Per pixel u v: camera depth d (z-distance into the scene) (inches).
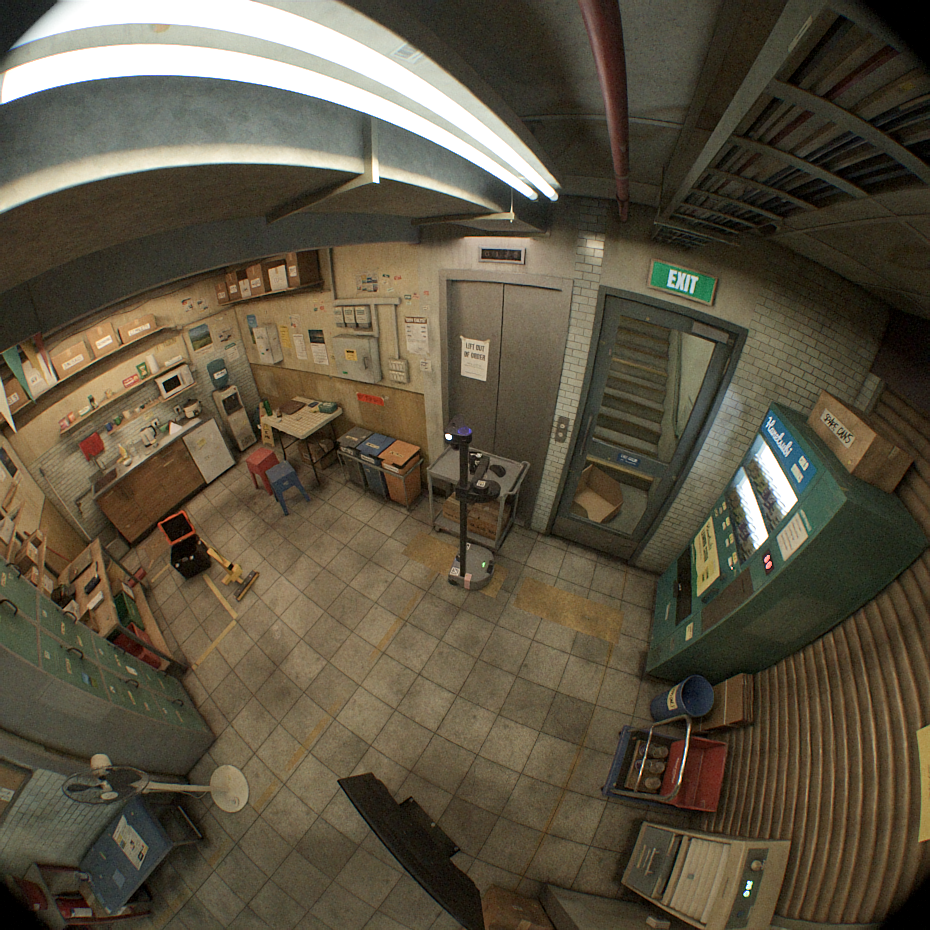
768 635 35.59
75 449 64.83
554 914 16.32
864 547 18.67
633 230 43.32
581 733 54.47
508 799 43.17
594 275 53.36
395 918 18.88
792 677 30.90
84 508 71.96
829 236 14.28
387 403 107.37
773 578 30.64
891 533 14.97
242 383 144.33
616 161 16.93
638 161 21.55
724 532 52.31
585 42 5.80
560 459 85.96
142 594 67.60
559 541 104.03
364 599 86.02
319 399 127.26
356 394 112.84
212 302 108.87
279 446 150.62
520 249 56.65
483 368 83.57
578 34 5.26
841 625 24.44
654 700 56.56
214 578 84.93
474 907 18.28
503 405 87.62
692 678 49.59
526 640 76.46
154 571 81.71
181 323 98.27
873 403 25.33
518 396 83.49
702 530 64.42
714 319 44.51
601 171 28.20
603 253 49.45
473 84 7.77
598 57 4.97
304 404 125.50
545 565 96.39
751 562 38.48
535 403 82.13
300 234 38.42
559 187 24.84
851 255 14.04
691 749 40.87
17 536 26.80
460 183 23.42
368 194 20.26
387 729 56.55
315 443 133.16
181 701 43.81
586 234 48.58
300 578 89.87
